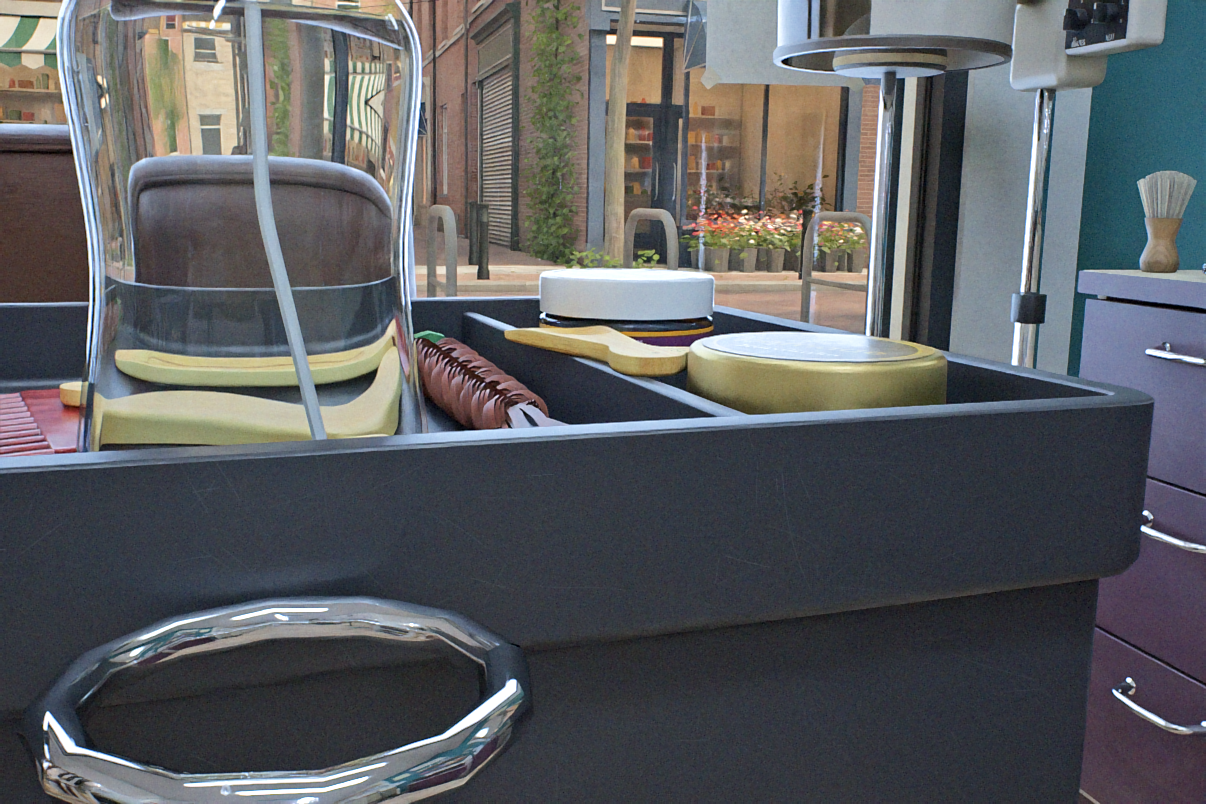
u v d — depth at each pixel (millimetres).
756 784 321
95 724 254
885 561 309
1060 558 332
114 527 237
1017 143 2139
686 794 313
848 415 302
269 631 241
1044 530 328
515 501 268
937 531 314
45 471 230
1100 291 1485
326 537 253
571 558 275
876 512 306
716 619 294
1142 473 340
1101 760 1525
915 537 312
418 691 280
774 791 323
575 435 271
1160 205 1466
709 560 289
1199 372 1342
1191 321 1352
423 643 238
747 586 295
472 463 263
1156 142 2004
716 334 596
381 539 258
